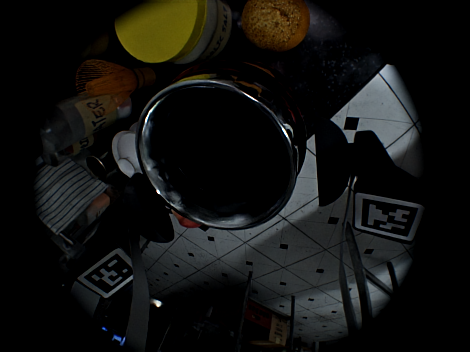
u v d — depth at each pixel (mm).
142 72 230
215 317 1691
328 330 2286
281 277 1653
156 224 101
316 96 219
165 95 62
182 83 58
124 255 61
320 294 1680
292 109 73
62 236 441
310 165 935
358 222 53
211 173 100
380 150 51
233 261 1696
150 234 76
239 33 200
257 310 1705
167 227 103
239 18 190
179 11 119
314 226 1173
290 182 69
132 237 73
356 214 51
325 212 1084
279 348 2979
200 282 2223
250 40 185
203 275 2067
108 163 309
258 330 1603
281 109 64
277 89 71
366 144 57
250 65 70
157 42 137
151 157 88
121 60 253
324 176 61
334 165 60
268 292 1910
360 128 761
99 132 352
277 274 1638
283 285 1736
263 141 82
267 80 70
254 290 1963
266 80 70
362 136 62
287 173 70
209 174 101
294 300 1782
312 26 175
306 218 1152
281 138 61
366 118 729
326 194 64
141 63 249
